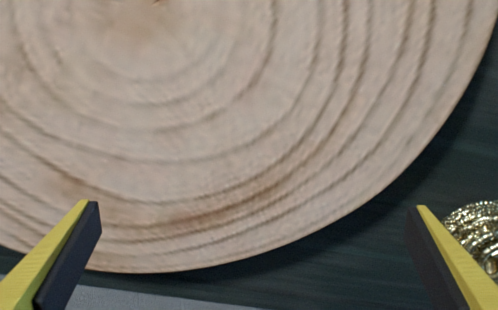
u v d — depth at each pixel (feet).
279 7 0.548
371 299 0.959
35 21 0.536
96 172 0.643
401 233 0.874
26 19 0.534
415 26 0.572
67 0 0.527
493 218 0.785
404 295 0.960
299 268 0.900
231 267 0.886
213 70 0.581
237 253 0.735
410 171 0.805
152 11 0.540
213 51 0.569
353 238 0.872
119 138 0.619
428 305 0.981
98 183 0.652
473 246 0.773
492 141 0.786
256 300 0.936
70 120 0.601
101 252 0.714
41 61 0.560
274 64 0.583
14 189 0.647
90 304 0.927
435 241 0.325
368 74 0.599
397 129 0.643
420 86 0.613
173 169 0.649
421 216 0.353
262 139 0.636
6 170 0.631
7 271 0.851
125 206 0.675
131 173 0.647
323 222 0.717
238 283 0.909
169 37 0.557
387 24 0.568
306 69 0.589
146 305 0.939
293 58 0.581
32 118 0.596
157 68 0.575
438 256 0.310
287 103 0.611
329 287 0.932
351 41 0.575
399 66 0.597
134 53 0.563
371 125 0.637
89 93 0.584
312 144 0.645
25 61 0.558
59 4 0.529
